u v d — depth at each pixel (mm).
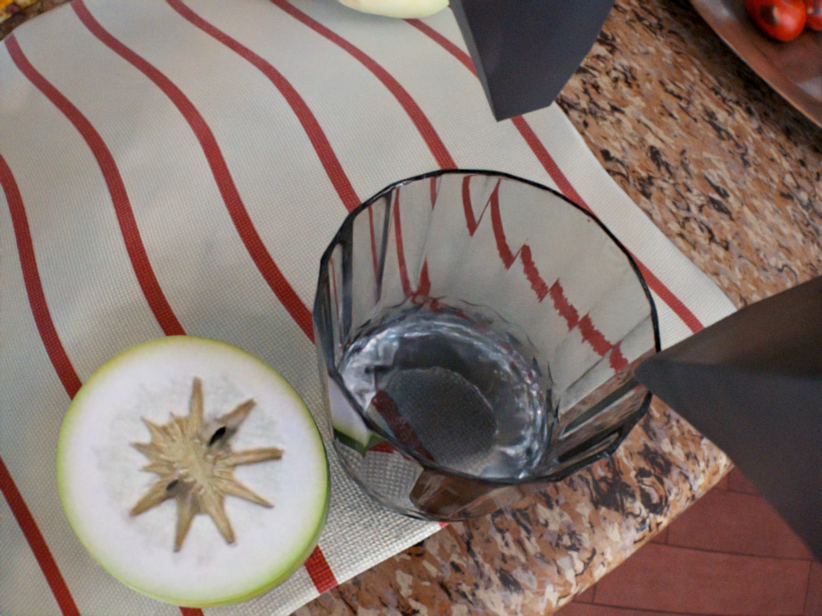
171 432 201
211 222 291
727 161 359
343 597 227
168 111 318
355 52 353
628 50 393
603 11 96
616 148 348
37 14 347
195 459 200
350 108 333
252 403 211
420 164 322
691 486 269
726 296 313
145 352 209
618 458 266
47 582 210
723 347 63
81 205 285
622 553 255
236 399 210
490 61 97
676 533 1184
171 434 201
